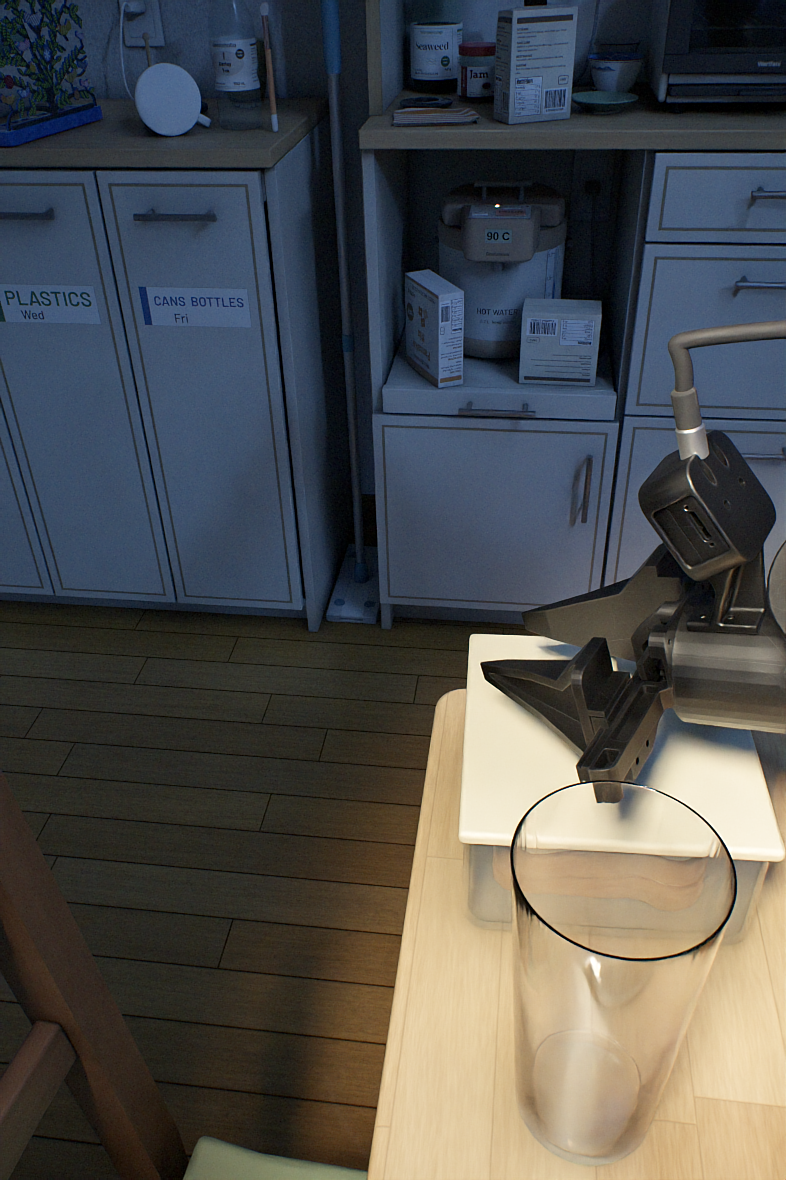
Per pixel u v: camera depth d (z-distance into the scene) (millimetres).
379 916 1328
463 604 1770
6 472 1706
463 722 626
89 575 1816
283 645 1819
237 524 1706
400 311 1734
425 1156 410
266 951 1287
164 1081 1148
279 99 1679
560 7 1279
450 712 634
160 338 1522
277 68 1681
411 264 1828
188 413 1592
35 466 1691
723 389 1474
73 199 1414
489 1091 432
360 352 1961
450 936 497
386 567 1744
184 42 1677
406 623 1865
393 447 1604
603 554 1670
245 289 1458
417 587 1761
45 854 1429
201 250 1432
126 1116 611
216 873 1393
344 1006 1220
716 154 1290
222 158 1354
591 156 1673
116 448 1648
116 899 1361
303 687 1720
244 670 1762
